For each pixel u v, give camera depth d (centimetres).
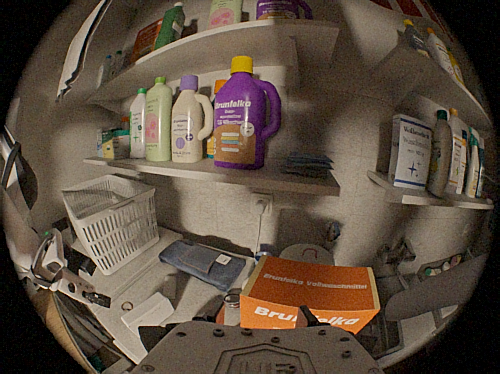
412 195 23.0
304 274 22.2
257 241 62.1
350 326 14.3
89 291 14.4
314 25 21.0
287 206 58.0
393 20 23.4
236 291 44.1
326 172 33.9
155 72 45.5
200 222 71.5
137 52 42.9
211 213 68.4
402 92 30.1
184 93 41.4
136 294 34.6
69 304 29.6
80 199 61.2
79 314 33.6
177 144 44.2
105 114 72.3
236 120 36.0
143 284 39.6
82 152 60.8
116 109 70.7
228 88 35.3
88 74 48.7
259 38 29.7
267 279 21.6
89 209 62.4
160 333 6.3
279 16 28.5
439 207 36.2
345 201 51.3
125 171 82.5
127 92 60.9
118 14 42.2
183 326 6.1
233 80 35.4
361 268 21.2
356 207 50.4
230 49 35.9
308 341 5.1
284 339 5.6
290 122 51.1
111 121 78.4
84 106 54.8
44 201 33.7
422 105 32.3
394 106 37.8
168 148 48.0
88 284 15.2
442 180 19.4
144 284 39.8
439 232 36.9
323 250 45.0
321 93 45.7
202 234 73.0
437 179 21.0
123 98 69.7
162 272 47.3
